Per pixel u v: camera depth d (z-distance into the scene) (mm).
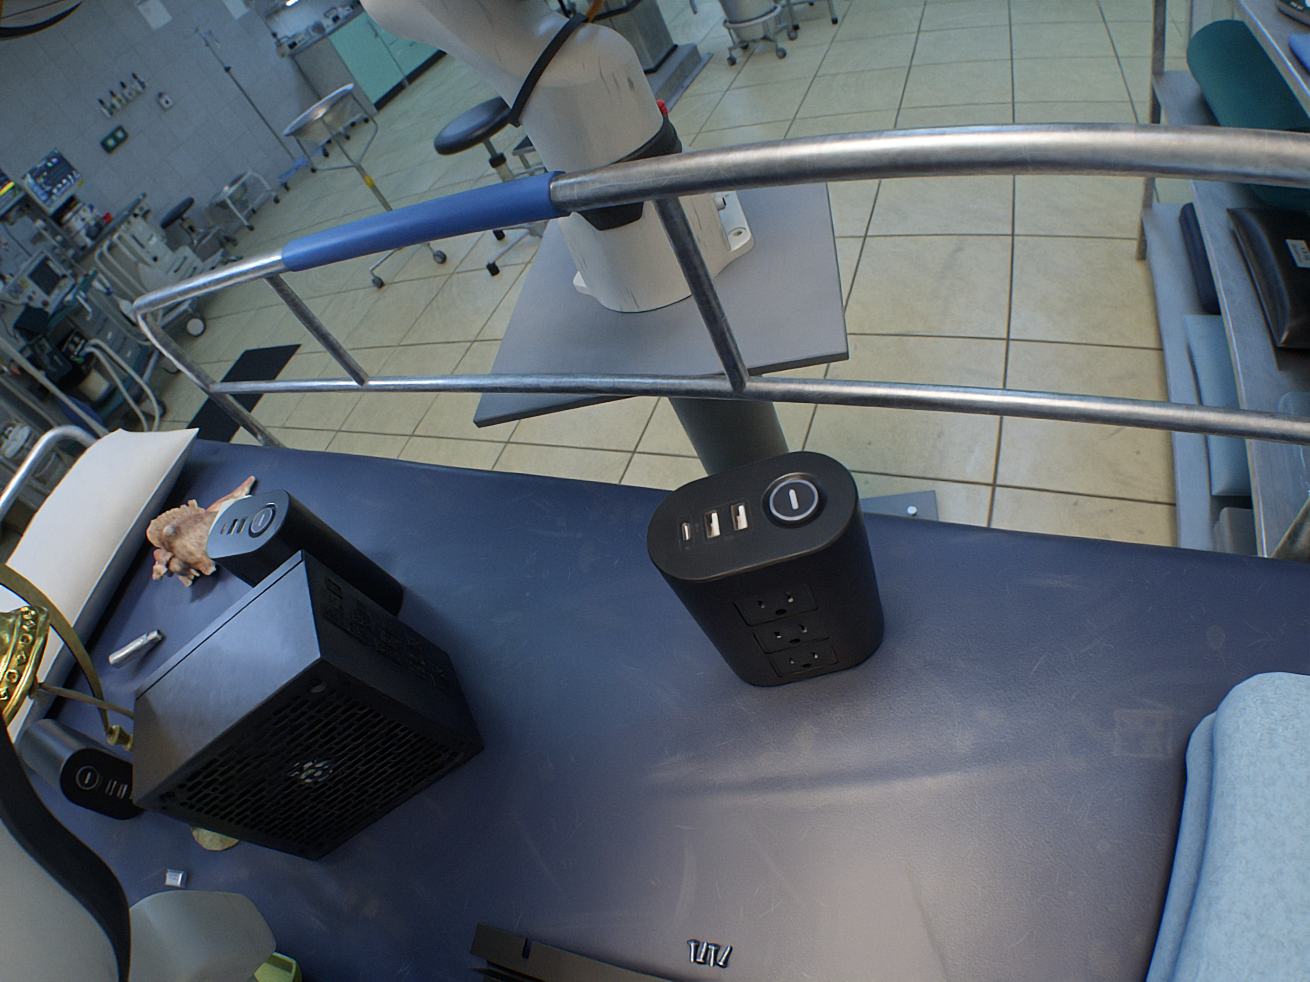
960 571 371
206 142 4675
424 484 600
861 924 287
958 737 319
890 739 333
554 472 1743
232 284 549
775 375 1650
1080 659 315
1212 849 191
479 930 326
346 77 5224
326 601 351
